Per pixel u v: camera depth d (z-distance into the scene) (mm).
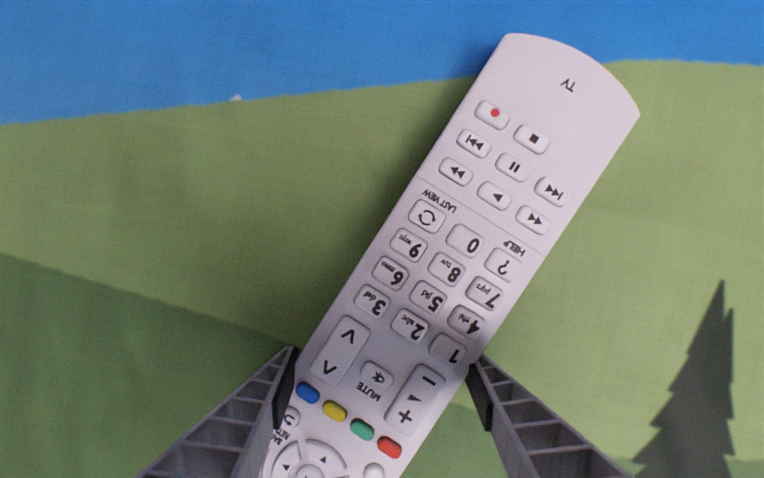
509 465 97
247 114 158
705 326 149
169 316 161
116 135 161
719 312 148
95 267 163
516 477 92
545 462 90
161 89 160
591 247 151
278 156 157
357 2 154
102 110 161
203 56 158
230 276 159
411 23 153
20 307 165
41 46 162
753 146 146
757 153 146
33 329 165
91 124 162
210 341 160
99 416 164
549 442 101
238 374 160
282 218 158
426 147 154
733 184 147
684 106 148
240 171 158
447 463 155
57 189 163
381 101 154
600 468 89
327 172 156
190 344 161
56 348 164
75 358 164
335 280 157
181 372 161
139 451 163
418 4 153
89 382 164
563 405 152
